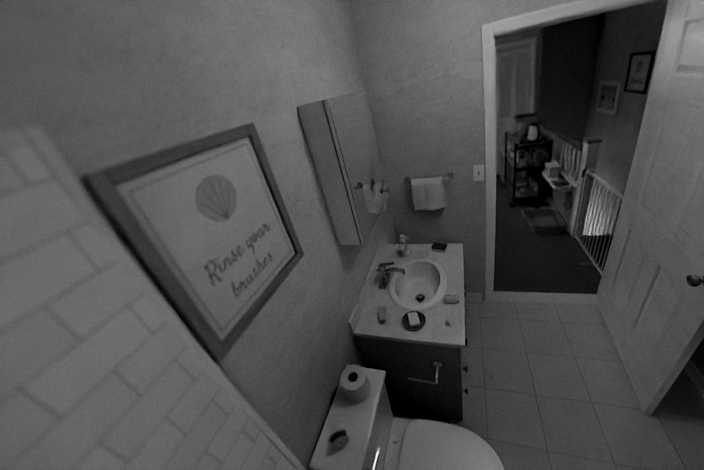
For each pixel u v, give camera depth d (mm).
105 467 378
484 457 1028
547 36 3930
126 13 438
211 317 575
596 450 1246
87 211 379
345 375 1059
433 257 1675
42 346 327
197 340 550
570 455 1258
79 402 357
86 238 378
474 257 2104
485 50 1386
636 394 1383
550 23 1274
